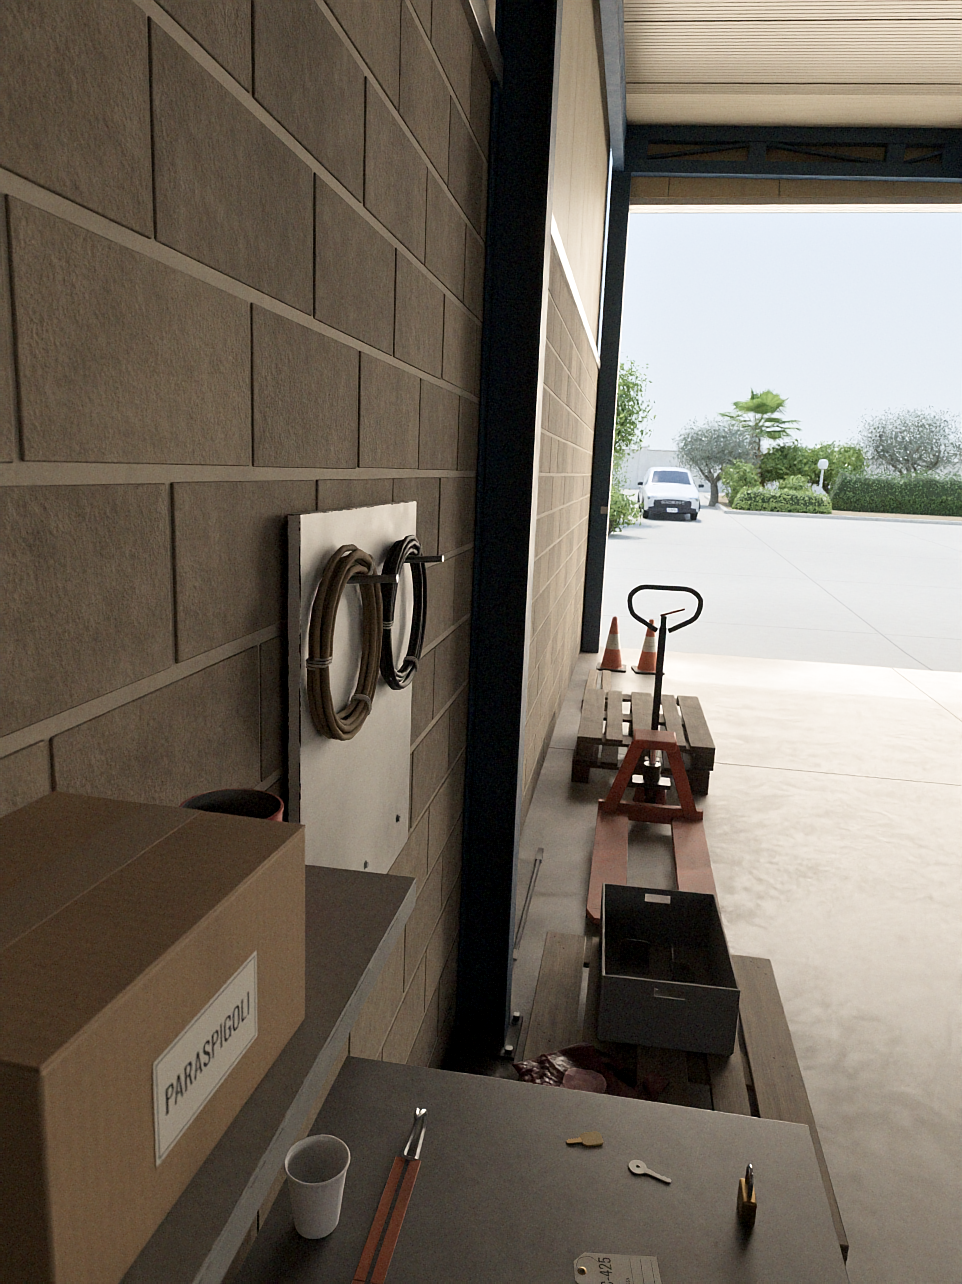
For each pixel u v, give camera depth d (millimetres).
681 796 4503
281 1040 593
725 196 8106
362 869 1497
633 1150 1207
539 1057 2525
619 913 3167
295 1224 1055
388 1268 1014
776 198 8053
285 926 584
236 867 536
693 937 3147
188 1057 471
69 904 484
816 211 8204
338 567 1196
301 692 1150
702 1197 1133
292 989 605
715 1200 1130
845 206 8019
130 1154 425
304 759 1179
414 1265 1020
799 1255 1055
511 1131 1232
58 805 618
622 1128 1247
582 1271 1021
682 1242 1066
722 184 8091
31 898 488
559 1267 1025
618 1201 1122
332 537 1225
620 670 8139
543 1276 1013
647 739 4533
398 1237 1056
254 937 539
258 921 543
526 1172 1161
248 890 526
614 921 3175
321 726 1196
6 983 410
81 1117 384
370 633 1379
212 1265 447
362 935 748
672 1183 1154
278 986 581
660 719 5667
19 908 477
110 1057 402
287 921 587
